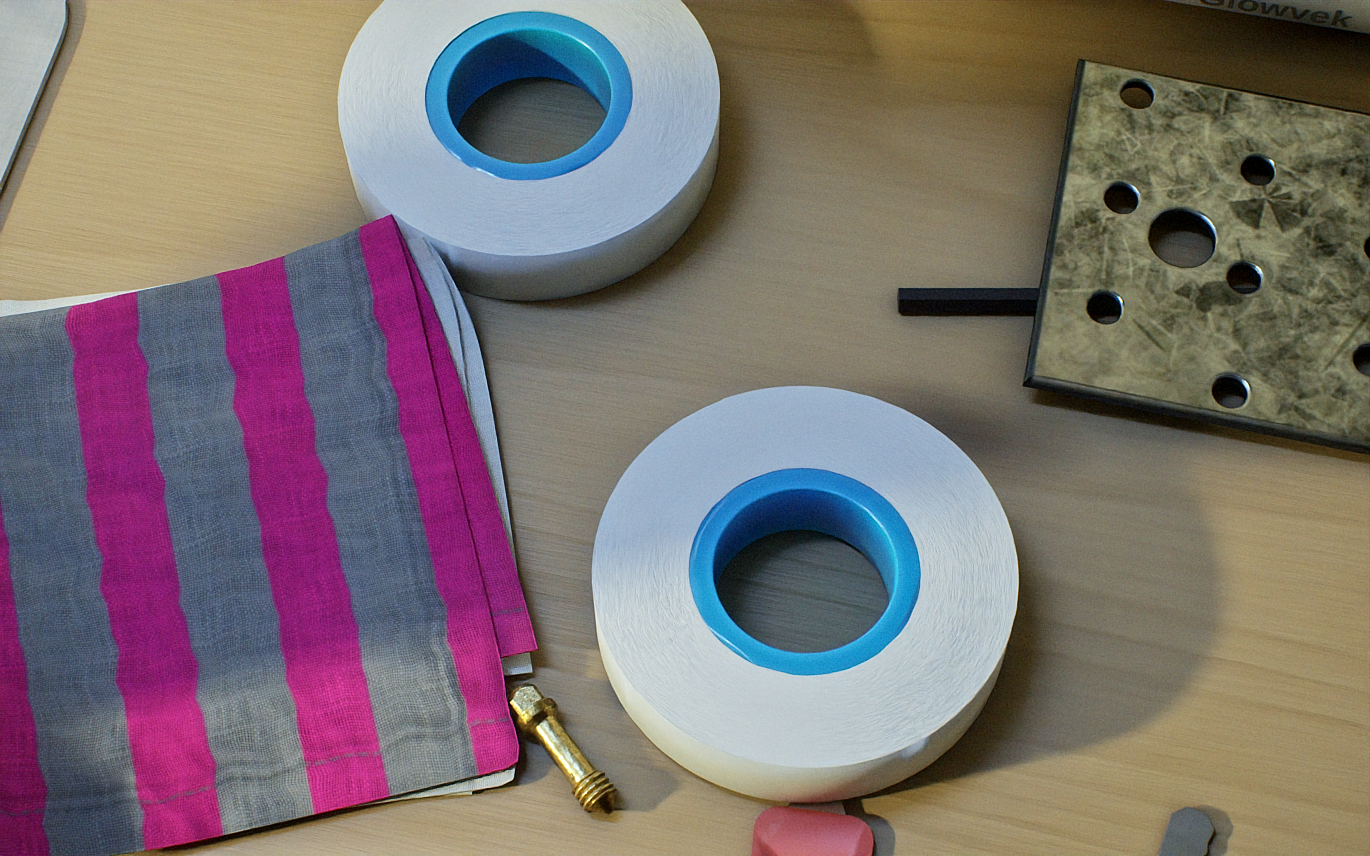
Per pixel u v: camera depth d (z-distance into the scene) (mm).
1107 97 521
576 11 520
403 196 499
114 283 512
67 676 460
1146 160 514
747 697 445
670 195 498
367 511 477
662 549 460
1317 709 465
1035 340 494
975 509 463
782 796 452
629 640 451
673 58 514
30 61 536
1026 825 455
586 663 471
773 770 441
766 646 450
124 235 518
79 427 486
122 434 486
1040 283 501
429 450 483
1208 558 480
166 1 546
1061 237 505
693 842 454
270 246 516
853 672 447
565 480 490
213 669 462
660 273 512
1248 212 509
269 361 493
